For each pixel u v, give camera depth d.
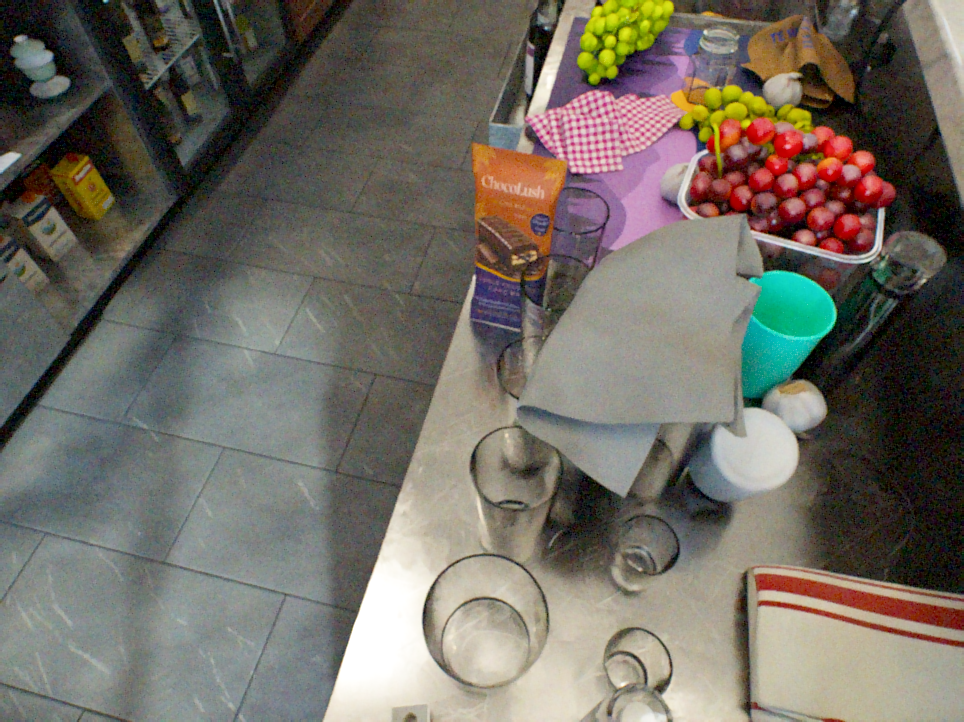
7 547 1.420
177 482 1.511
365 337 1.765
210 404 1.639
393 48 2.664
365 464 1.536
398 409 1.627
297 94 2.467
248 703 1.237
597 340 0.437
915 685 0.435
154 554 1.409
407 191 2.127
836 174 0.545
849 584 0.471
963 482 0.532
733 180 0.585
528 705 0.436
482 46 2.670
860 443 0.554
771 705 0.418
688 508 0.520
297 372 1.696
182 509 1.471
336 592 1.360
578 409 0.418
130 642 1.303
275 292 1.864
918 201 0.739
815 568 0.490
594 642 0.460
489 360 0.608
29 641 1.305
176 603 1.348
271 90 2.476
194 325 1.793
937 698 0.431
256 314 1.815
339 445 1.567
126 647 1.297
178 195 1.946
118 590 1.364
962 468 0.539
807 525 0.511
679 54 0.929
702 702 0.437
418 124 2.348
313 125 2.348
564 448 0.415
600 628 0.466
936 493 0.526
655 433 0.407
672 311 0.434
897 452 0.549
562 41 0.953
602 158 0.774
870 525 0.510
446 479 0.536
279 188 2.139
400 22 2.792
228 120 2.096
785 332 0.580
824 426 0.564
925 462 0.543
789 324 0.572
